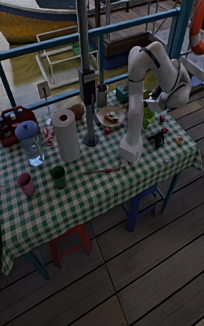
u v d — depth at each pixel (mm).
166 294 1385
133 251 1557
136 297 1380
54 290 1416
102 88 1320
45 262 1527
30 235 904
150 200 1814
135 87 983
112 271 1477
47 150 1182
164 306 1345
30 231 898
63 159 1128
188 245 1573
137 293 1393
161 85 833
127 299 1374
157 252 1548
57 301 1378
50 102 1819
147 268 1483
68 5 5668
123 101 1401
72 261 1526
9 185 1045
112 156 1143
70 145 1044
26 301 1381
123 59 4210
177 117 2468
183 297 1371
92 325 1296
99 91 1402
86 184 1037
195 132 2309
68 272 1482
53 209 958
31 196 1003
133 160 1084
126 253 1549
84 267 1499
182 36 1934
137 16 4511
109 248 1576
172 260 1512
